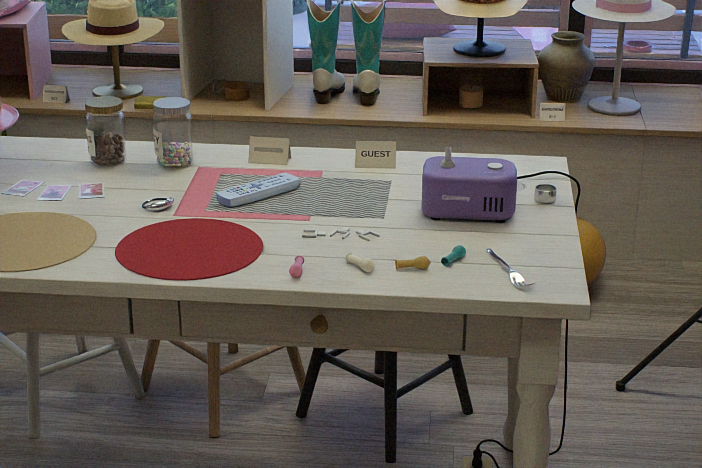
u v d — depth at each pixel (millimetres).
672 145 4041
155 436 3230
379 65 4533
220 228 2545
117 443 3200
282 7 4207
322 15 4222
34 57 4271
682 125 4052
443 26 4957
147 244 2474
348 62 4539
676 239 4167
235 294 2315
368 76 4166
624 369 3544
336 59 4560
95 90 4324
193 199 2691
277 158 2879
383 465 3115
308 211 2631
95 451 3168
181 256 2424
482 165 2599
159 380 3483
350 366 3173
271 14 4093
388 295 2286
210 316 2407
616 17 3964
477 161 2620
